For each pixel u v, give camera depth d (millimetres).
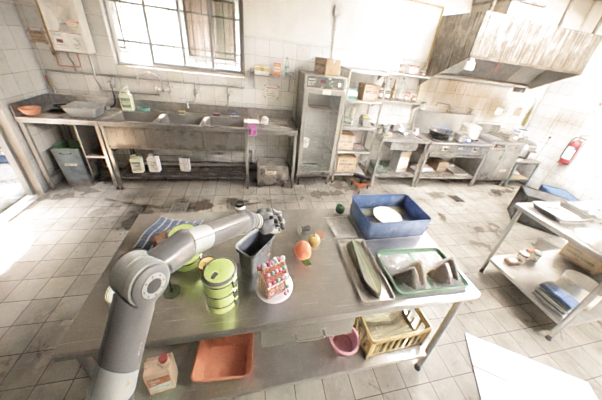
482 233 3239
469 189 4370
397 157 4063
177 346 1467
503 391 1653
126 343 535
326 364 1482
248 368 1368
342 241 1476
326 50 3372
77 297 1854
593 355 1960
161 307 1009
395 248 1498
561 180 4306
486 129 4387
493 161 4283
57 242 2270
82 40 2644
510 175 4552
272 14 3035
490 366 1781
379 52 3537
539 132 4626
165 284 587
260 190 3483
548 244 3207
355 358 1531
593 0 3845
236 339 1507
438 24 3502
